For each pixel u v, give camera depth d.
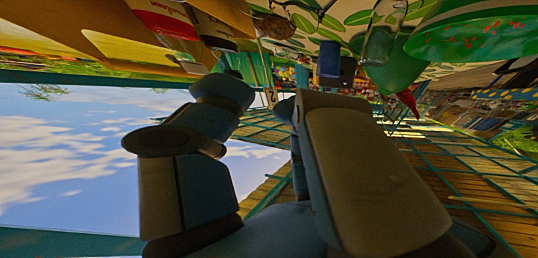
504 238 1.512
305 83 1.473
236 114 0.067
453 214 1.827
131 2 0.128
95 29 0.136
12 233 0.298
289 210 0.061
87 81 0.363
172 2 0.137
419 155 3.591
